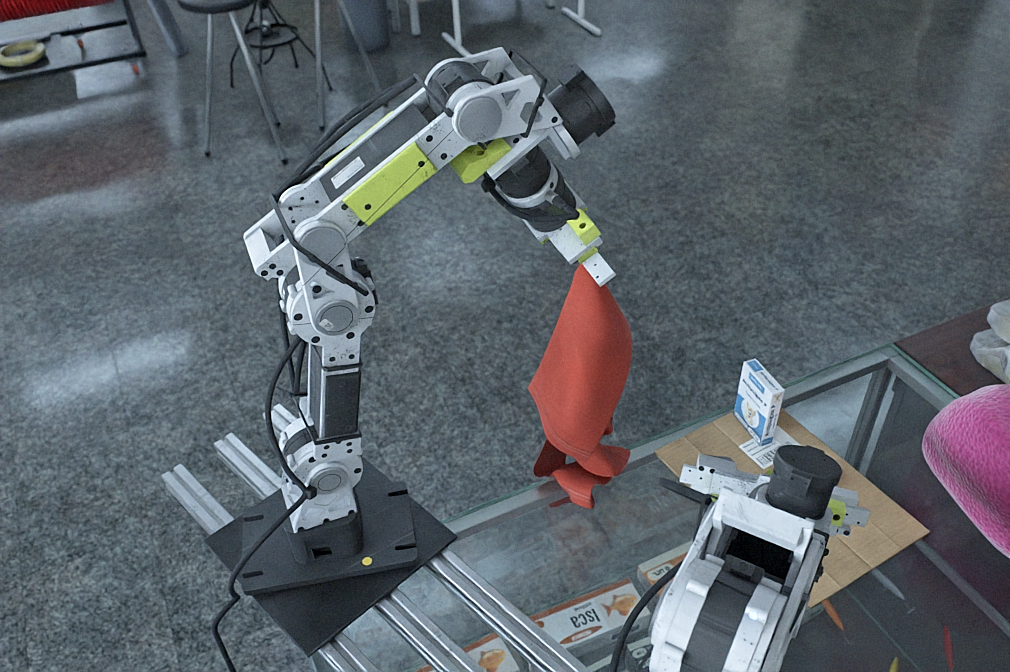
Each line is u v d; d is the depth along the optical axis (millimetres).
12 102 4287
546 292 3015
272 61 4567
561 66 4413
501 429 2534
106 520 2327
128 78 4460
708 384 2650
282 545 1089
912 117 3896
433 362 2761
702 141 3786
